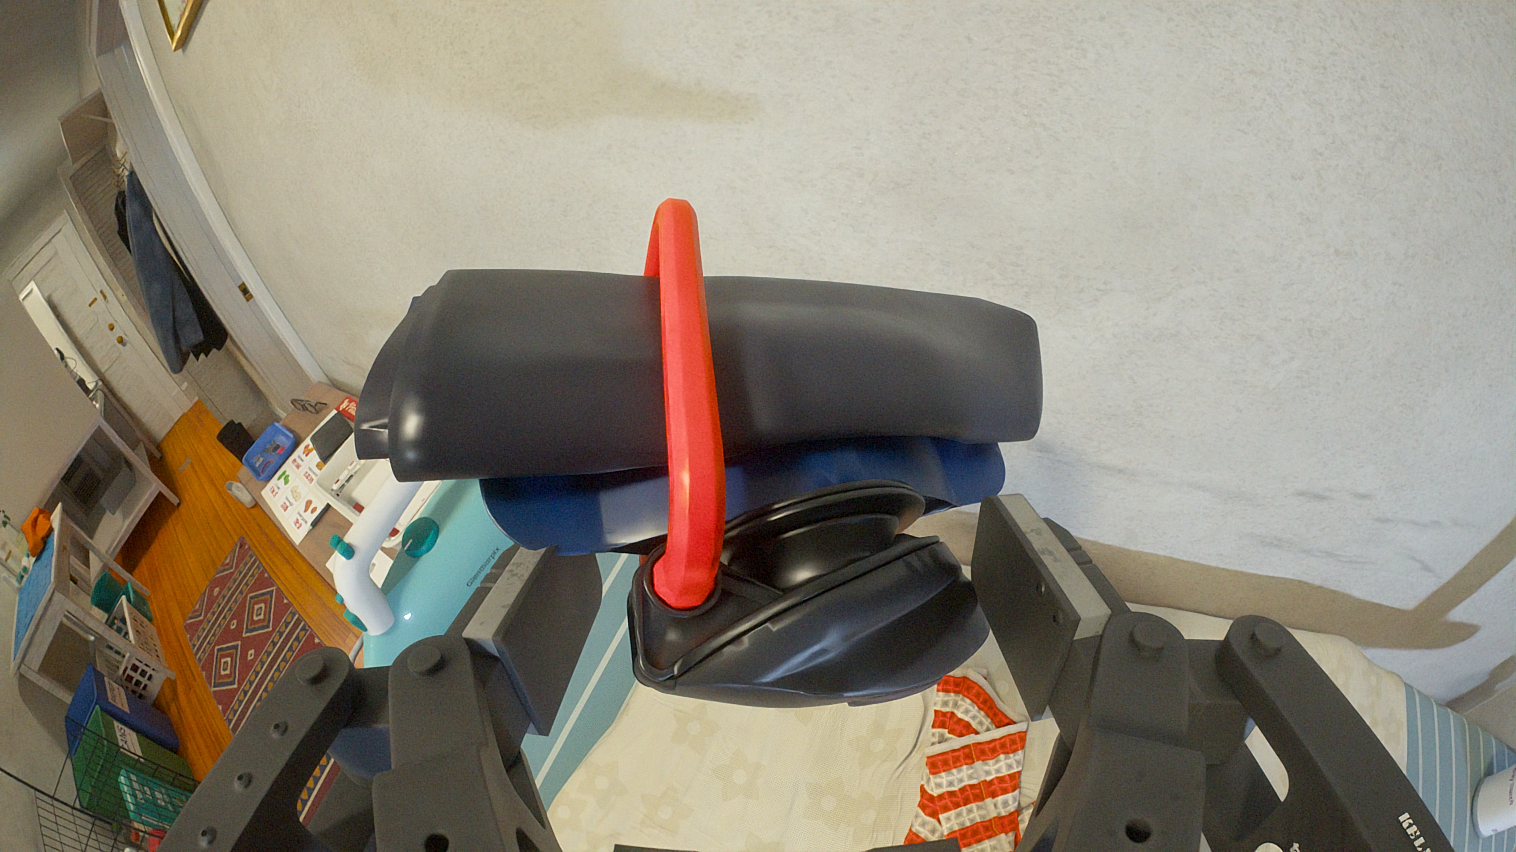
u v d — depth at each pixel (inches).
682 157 11.89
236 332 50.78
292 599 57.41
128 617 43.67
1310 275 7.05
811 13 8.31
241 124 17.26
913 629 3.28
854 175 10.67
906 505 3.59
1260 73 5.27
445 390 2.77
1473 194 3.24
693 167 12.00
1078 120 7.80
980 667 13.47
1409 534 8.66
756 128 10.67
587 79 10.99
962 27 7.49
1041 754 11.36
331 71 12.93
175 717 41.10
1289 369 8.64
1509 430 4.55
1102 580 2.75
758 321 3.79
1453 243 4.17
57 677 25.19
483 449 2.81
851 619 2.99
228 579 60.33
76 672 31.35
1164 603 16.64
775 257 13.13
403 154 15.08
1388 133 4.17
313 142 16.31
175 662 48.21
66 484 63.18
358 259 21.81
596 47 10.24
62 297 57.06
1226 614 15.50
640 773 12.56
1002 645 3.20
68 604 27.94
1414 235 4.85
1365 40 3.43
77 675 31.16
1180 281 8.93
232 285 48.23
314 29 11.53
